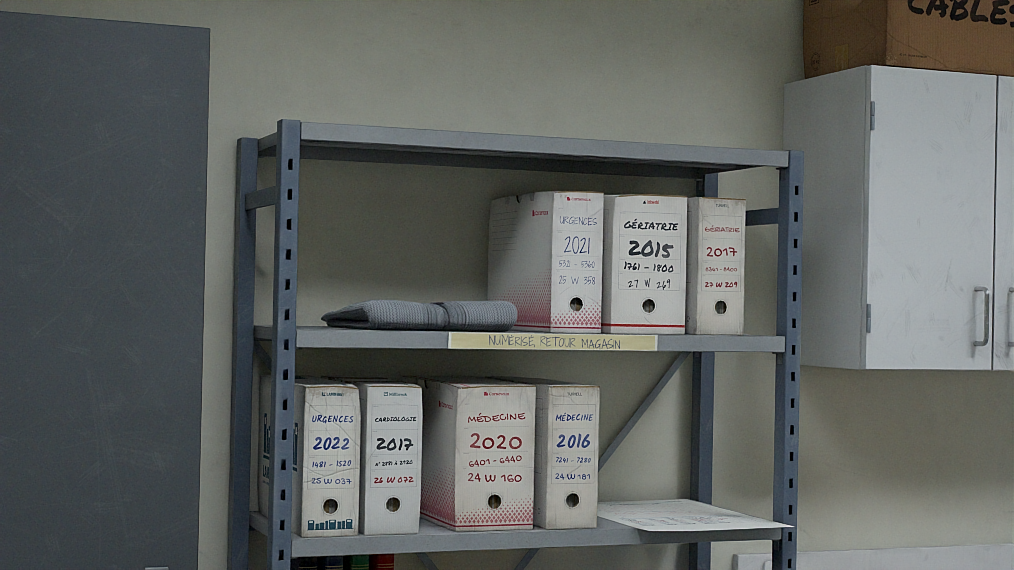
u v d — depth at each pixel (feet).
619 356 10.928
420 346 9.085
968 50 10.671
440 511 9.464
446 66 10.494
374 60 10.321
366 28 10.303
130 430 9.151
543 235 9.576
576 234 9.505
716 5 11.198
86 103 9.070
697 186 11.069
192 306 9.278
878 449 11.656
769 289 11.341
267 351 10.069
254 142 9.872
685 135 11.110
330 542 8.897
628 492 10.948
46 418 8.989
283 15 10.111
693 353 11.065
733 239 9.880
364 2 10.299
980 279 10.664
